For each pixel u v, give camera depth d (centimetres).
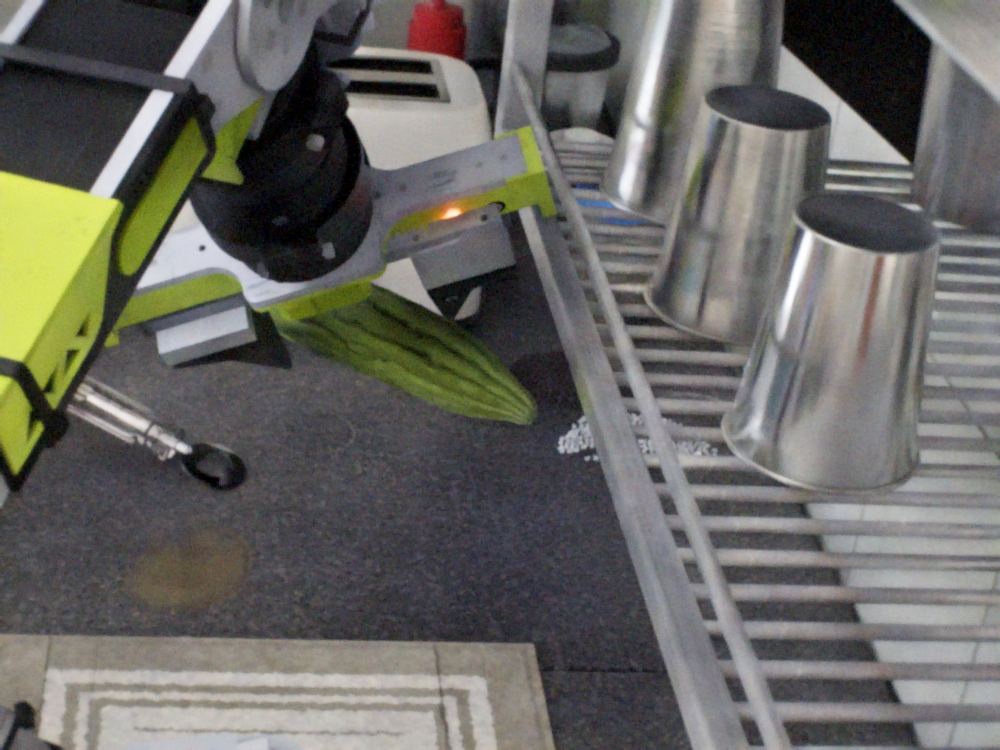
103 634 113.9
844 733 113.1
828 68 108.6
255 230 67.1
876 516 122.0
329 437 137.8
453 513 130.5
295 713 108.9
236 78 56.8
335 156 66.6
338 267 70.6
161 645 113.2
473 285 75.9
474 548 126.8
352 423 140.0
